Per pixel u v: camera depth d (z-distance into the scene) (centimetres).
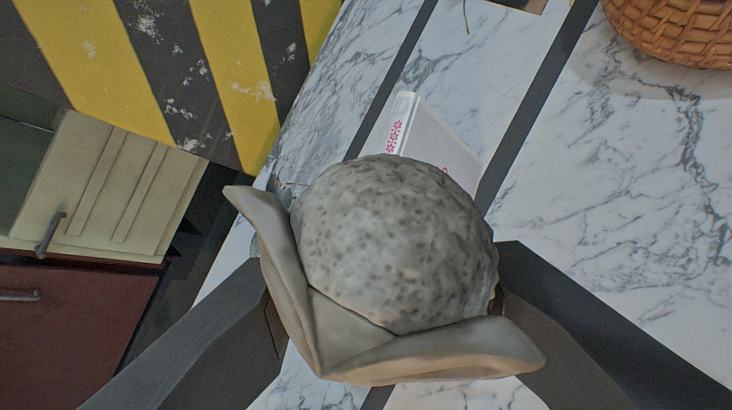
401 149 32.6
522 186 44.7
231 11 64.1
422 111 33.7
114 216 96.1
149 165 96.8
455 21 56.2
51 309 102.6
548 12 48.3
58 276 100.8
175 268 127.9
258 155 78.9
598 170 40.6
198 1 60.0
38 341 103.3
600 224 39.2
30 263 104.5
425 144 35.3
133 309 119.7
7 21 45.9
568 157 42.6
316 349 5.4
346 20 70.4
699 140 36.3
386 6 65.3
